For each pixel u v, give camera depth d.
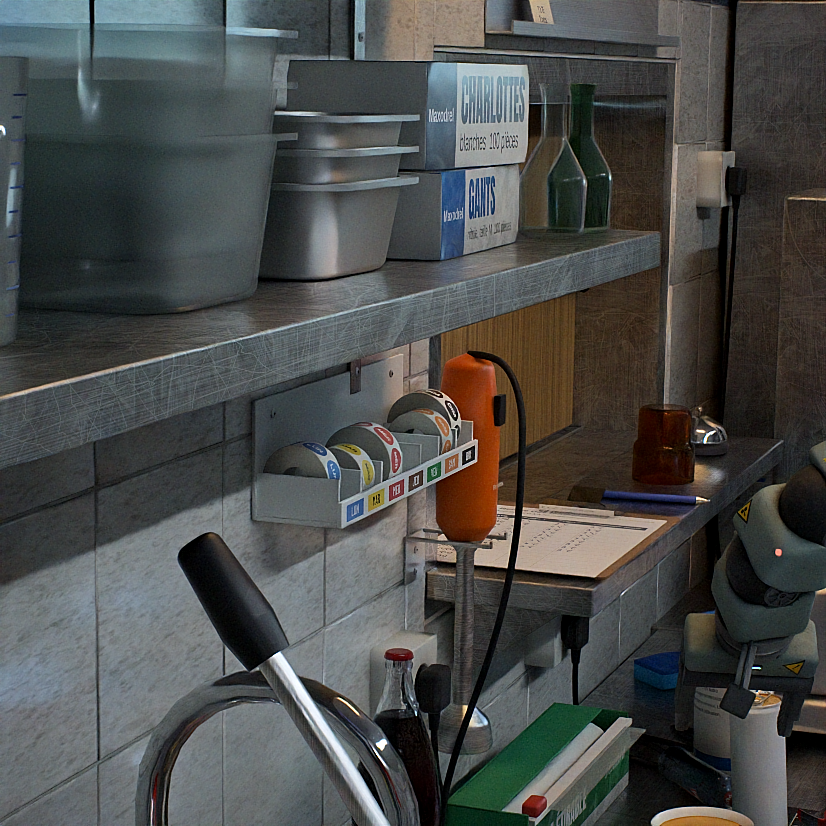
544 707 2.531
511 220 1.687
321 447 1.708
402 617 2.051
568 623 2.434
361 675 1.959
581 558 2.169
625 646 2.877
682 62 2.939
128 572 1.514
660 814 2.035
